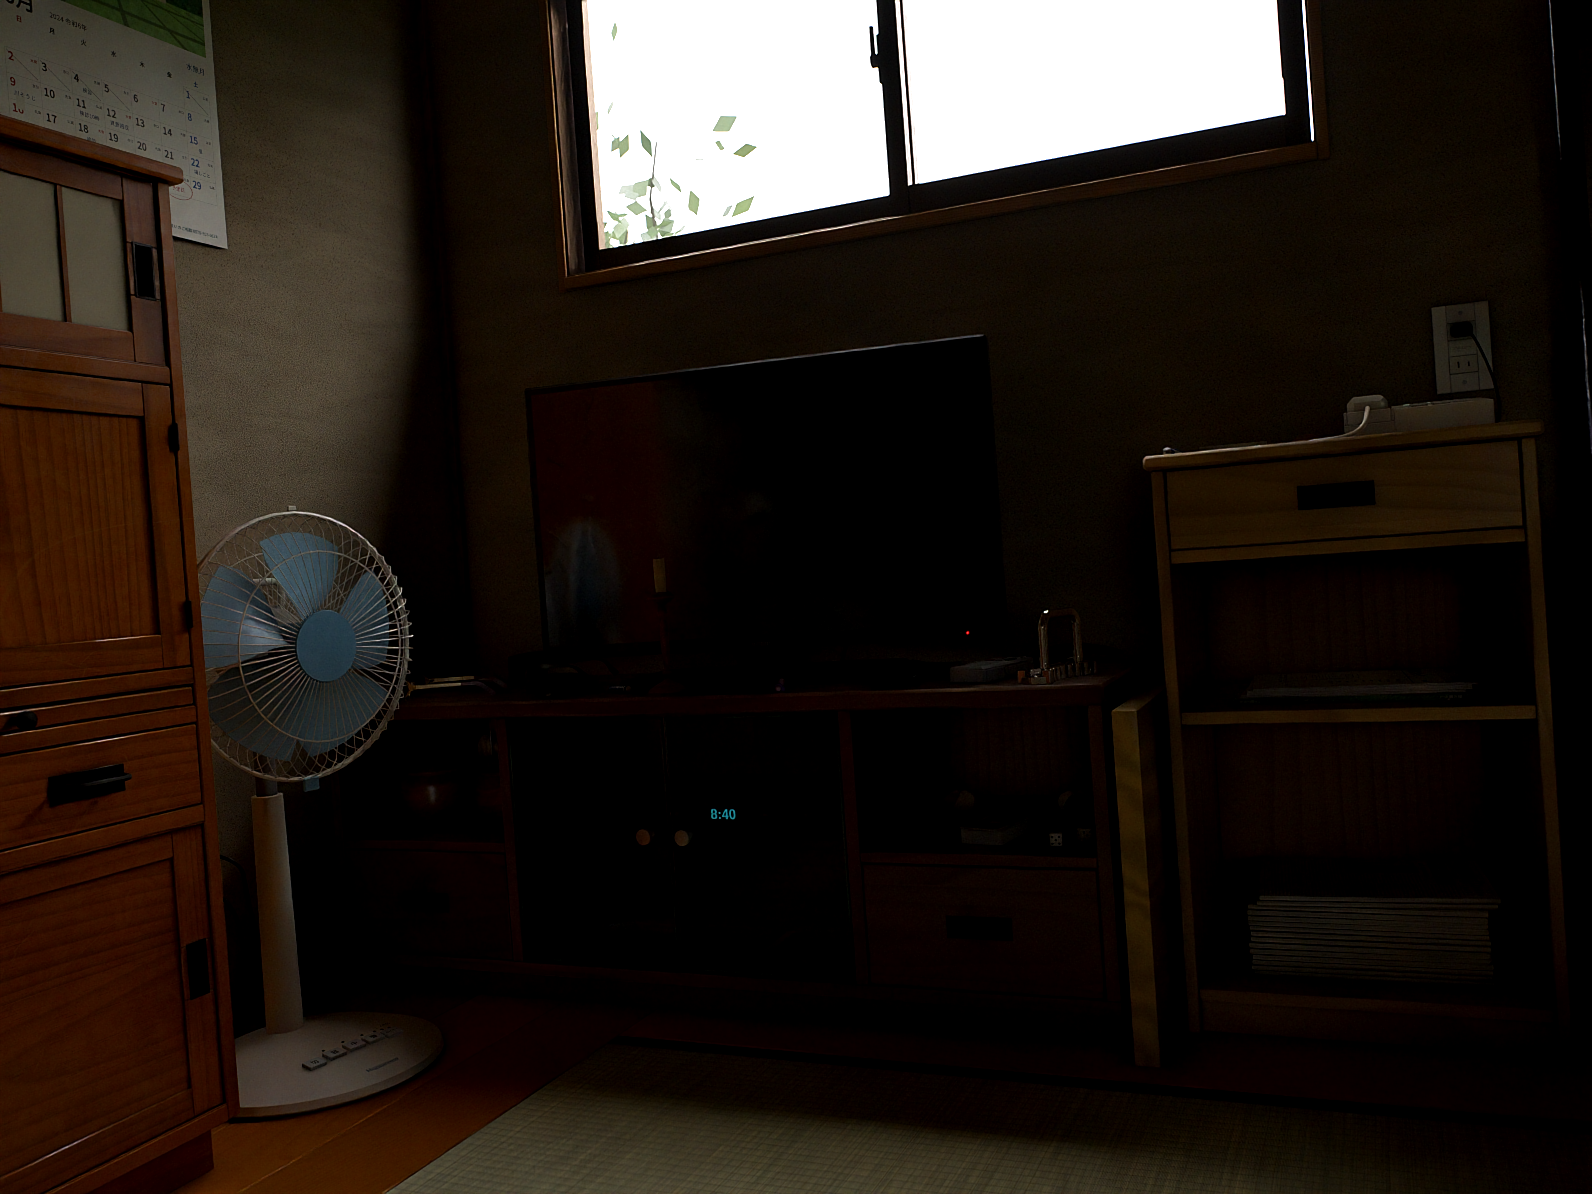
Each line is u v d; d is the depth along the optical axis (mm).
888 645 2184
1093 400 2033
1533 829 1601
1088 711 1586
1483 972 1576
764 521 1979
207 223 2006
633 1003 1908
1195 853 1692
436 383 2489
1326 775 1886
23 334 1284
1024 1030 1675
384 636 1837
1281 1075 1503
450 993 2031
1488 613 1795
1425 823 1837
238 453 2043
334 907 2170
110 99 1860
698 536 2011
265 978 1760
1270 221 1920
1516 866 1793
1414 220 1844
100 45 1851
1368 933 1628
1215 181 1948
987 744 2045
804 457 1958
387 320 2374
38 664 1274
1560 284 1775
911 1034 1718
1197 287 1964
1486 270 1810
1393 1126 1356
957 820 1869
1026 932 1628
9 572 1256
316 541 1749
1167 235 1978
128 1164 1330
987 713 2043
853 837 1716
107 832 1331
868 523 1933
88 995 1309
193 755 1433
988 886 1645
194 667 1442
